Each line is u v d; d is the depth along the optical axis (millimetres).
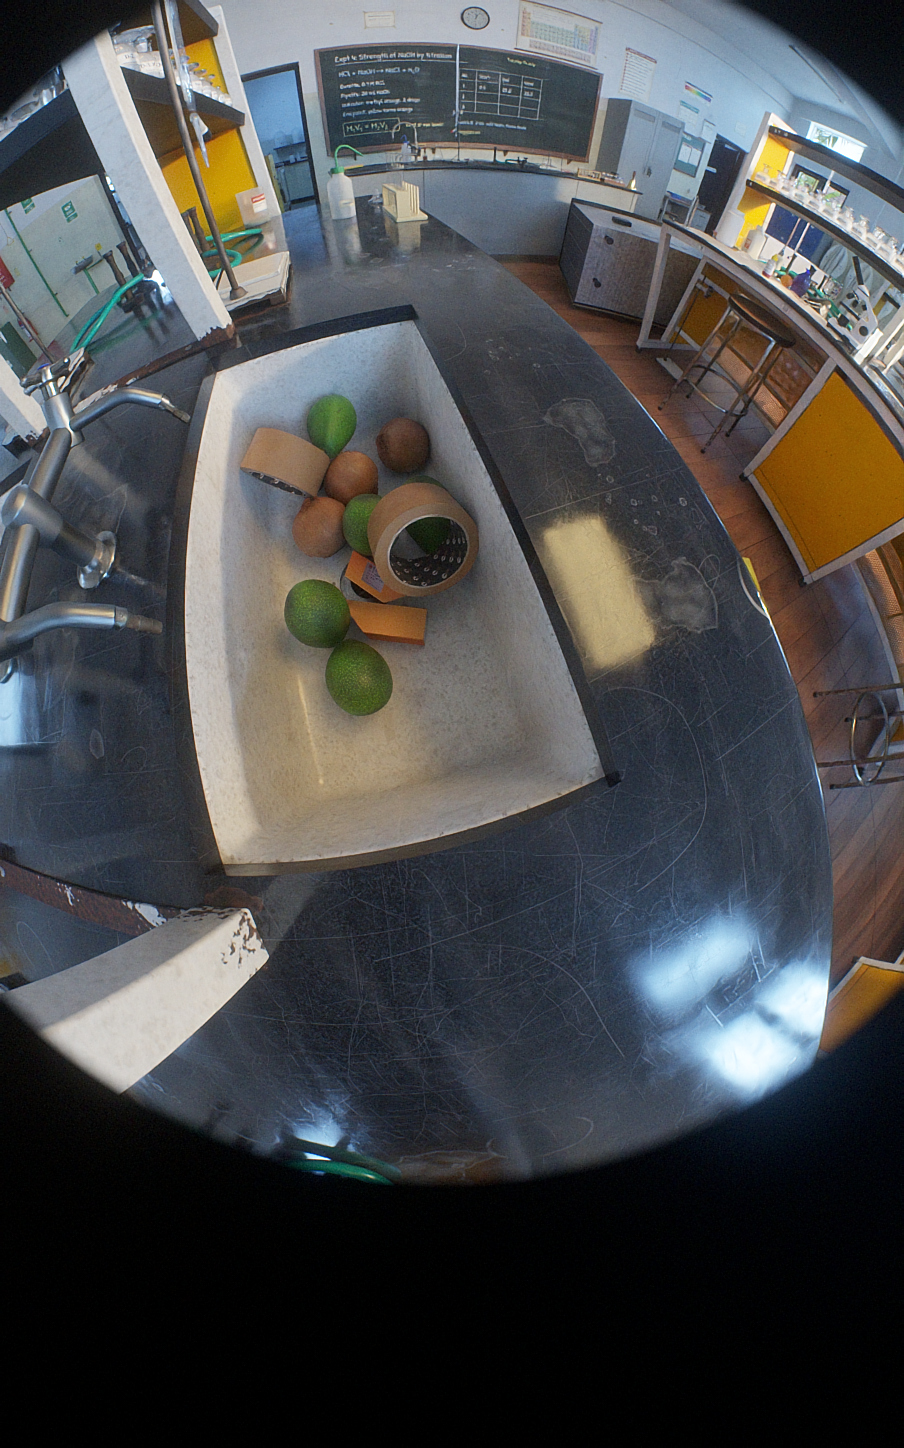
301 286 385
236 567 309
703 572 204
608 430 256
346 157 2091
